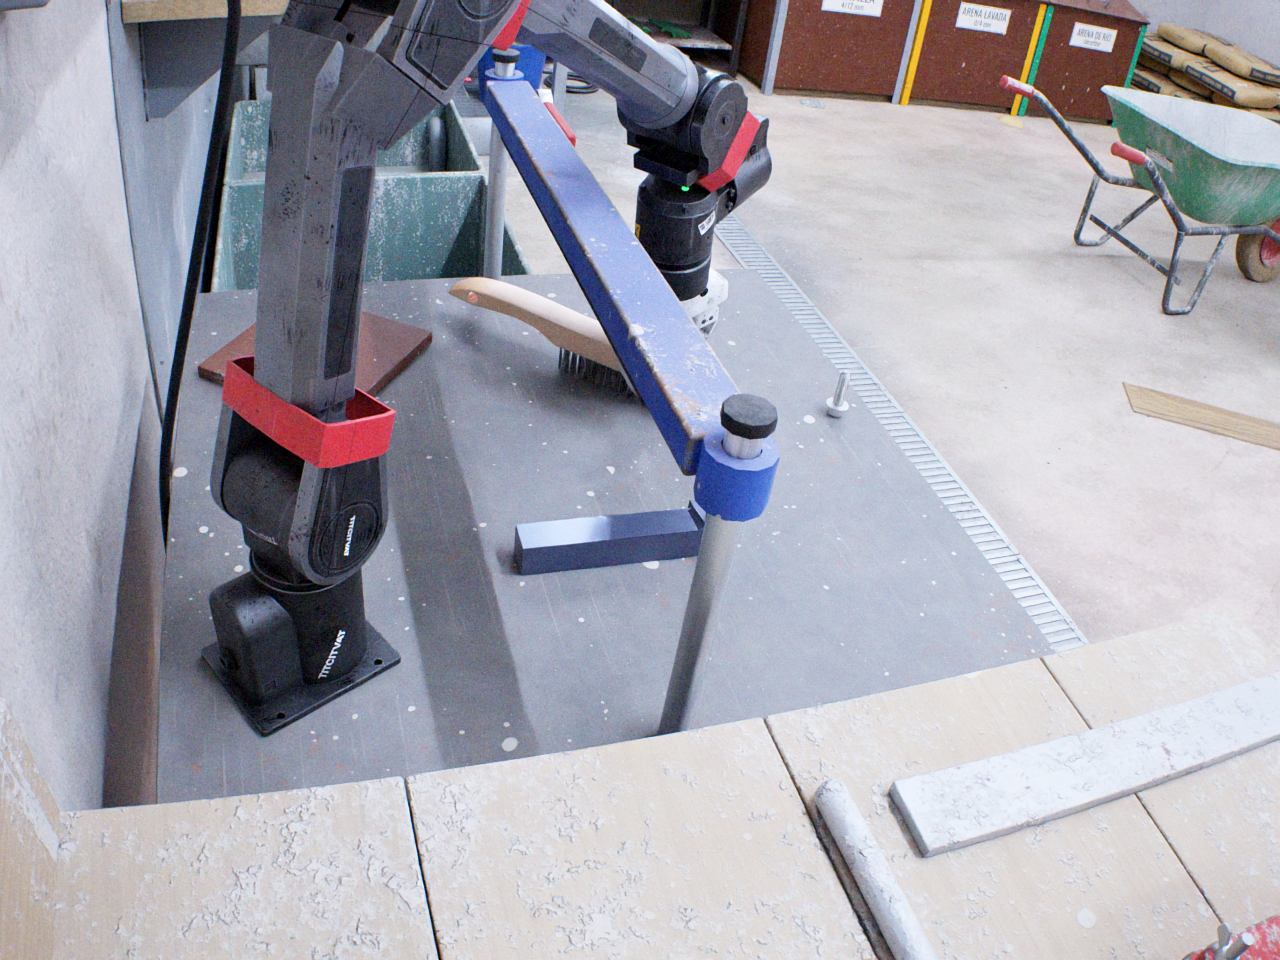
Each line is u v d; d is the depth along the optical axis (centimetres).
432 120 225.2
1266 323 312.5
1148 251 346.5
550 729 58.5
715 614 51.6
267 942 35.9
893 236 317.2
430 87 42.2
